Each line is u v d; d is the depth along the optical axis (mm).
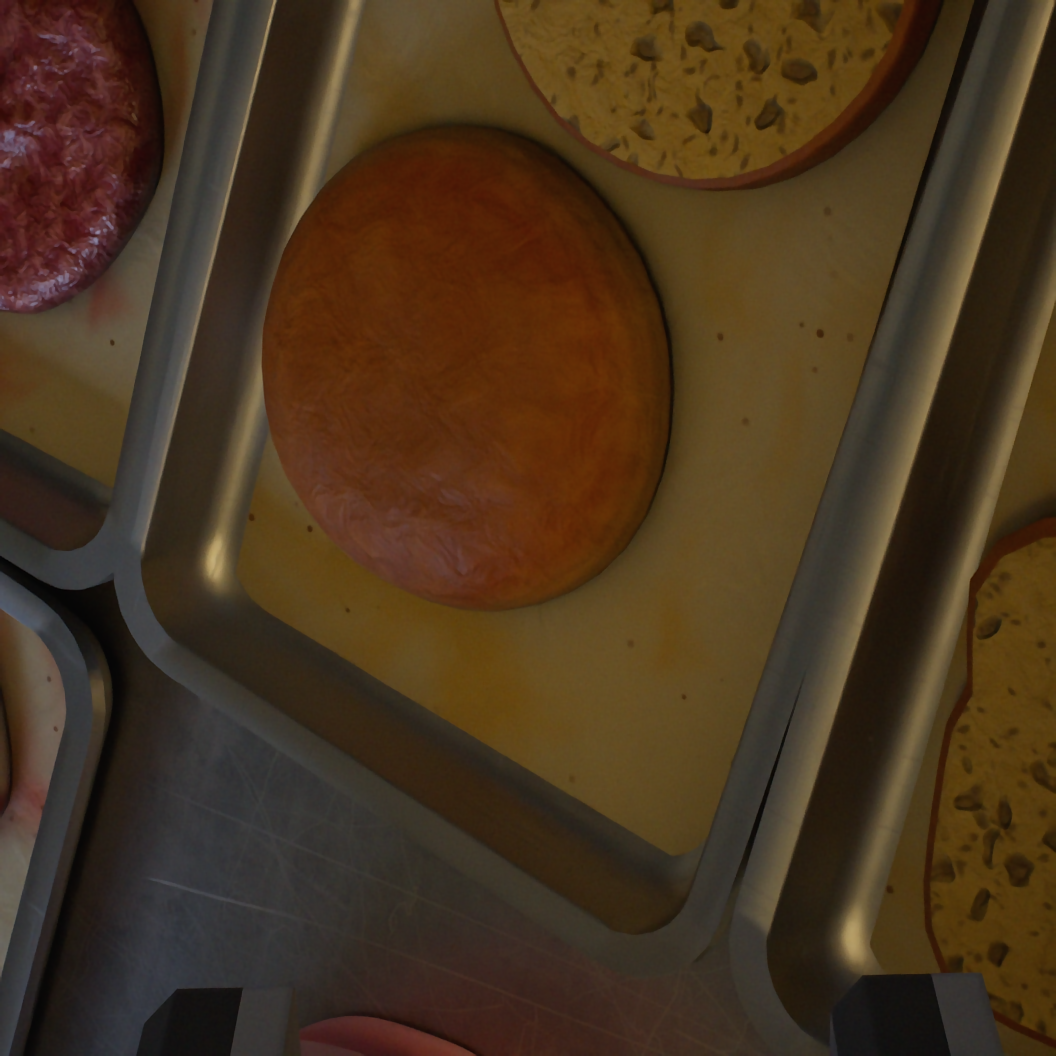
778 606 620
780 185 603
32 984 748
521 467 622
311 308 647
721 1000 649
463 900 688
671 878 645
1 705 760
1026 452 581
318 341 646
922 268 567
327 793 707
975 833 585
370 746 675
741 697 629
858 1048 181
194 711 728
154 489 693
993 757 580
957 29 575
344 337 641
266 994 187
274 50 655
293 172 673
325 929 715
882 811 612
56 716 751
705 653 633
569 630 653
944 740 588
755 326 612
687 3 589
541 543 630
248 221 673
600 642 648
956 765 585
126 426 695
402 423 635
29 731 758
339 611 691
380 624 684
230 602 707
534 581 638
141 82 690
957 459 583
